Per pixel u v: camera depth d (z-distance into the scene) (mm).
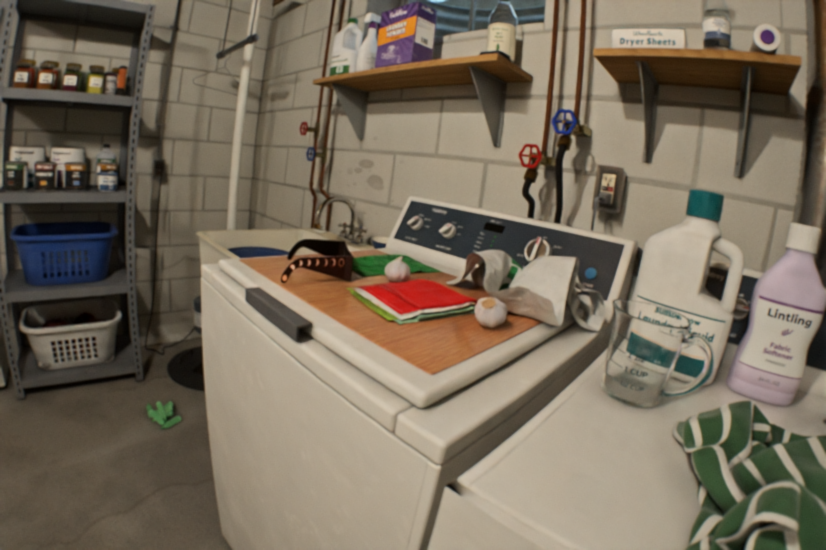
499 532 253
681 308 487
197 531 981
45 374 1399
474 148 1224
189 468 1250
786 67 469
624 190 895
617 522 240
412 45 1177
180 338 2235
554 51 929
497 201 1172
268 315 577
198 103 2041
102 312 1815
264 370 610
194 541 939
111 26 1591
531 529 244
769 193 636
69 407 1369
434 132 1339
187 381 1814
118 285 1591
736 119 678
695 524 211
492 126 1123
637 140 861
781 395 384
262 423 636
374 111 1554
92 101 1356
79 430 1257
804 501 133
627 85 865
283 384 565
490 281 655
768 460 216
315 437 509
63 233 1616
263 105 2267
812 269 366
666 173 814
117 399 1533
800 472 174
